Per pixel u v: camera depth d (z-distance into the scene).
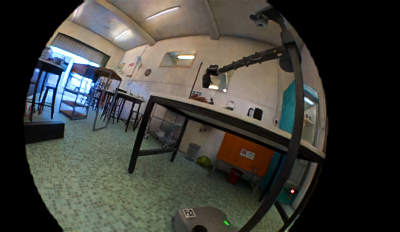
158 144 2.148
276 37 1.005
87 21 1.639
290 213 0.383
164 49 2.961
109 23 2.148
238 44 1.805
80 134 0.993
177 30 2.446
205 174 1.404
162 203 0.619
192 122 2.181
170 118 2.453
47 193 0.147
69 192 0.292
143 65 3.342
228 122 0.516
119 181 0.663
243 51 1.744
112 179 0.643
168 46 2.898
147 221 0.417
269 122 1.424
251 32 1.409
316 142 0.457
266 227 0.350
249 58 0.440
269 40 1.254
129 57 4.089
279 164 0.779
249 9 0.795
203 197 0.826
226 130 1.187
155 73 2.945
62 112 1.126
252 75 1.645
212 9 1.282
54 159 0.386
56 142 0.545
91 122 1.626
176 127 2.347
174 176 1.090
